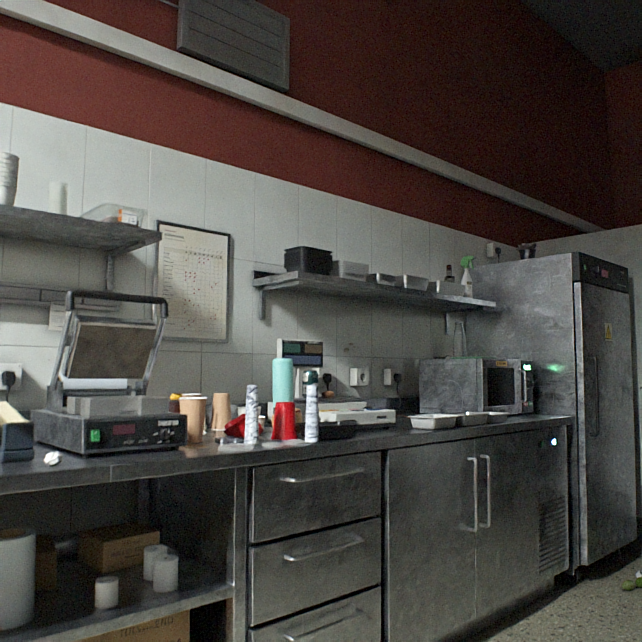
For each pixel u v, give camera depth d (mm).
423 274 3360
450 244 3562
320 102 2900
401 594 2018
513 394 2985
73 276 2022
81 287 2038
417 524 2099
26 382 1895
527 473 2647
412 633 2045
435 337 3400
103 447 1485
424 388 3028
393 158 3258
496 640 2401
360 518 2044
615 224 5368
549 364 3143
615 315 3345
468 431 2345
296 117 2738
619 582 3053
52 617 1361
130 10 2232
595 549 2989
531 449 2684
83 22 2053
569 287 3087
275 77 2666
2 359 1849
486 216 3878
